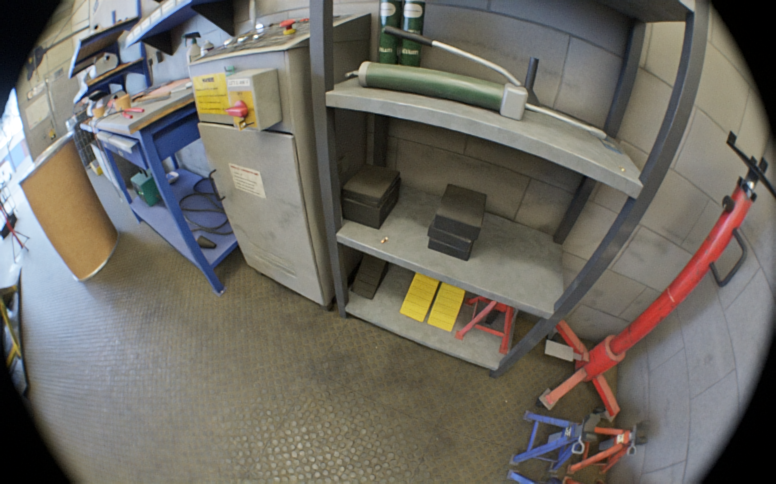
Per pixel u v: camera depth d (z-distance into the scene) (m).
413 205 0.889
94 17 1.000
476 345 0.944
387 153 0.926
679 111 0.206
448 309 1.004
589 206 0.694
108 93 1.711
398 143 0.882
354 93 0.494
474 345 0.944
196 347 0.932
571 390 0.853
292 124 0.564
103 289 1.028
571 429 0.564
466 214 0.662
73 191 0.833
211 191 1.466
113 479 0.322
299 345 1.013
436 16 0.561
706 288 0.458
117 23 0.698
